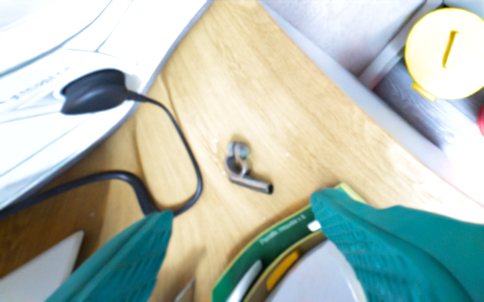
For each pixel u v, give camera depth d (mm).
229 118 245
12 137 164
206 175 218
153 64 224
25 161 182
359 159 210
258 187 194
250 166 214
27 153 176
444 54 744
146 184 221
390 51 954
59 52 147
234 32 287
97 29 154
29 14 157
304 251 145
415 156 218
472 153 835
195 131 243
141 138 248
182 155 231
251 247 168
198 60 281
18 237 229
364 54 847
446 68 726
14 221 238
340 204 67
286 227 174
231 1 306
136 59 200
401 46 954
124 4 166
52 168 198
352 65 827
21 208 182
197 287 175
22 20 156
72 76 159
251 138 233
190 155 224
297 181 208
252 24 286
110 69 176
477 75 700
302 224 175
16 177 184
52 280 193
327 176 207
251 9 295
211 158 227
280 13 433
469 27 761
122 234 53
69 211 228
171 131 247
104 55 167
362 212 57
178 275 181
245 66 267
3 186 184
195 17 305
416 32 787
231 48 279
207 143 235
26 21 157
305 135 227
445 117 916
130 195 219
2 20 154
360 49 795
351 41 712
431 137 894
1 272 220
